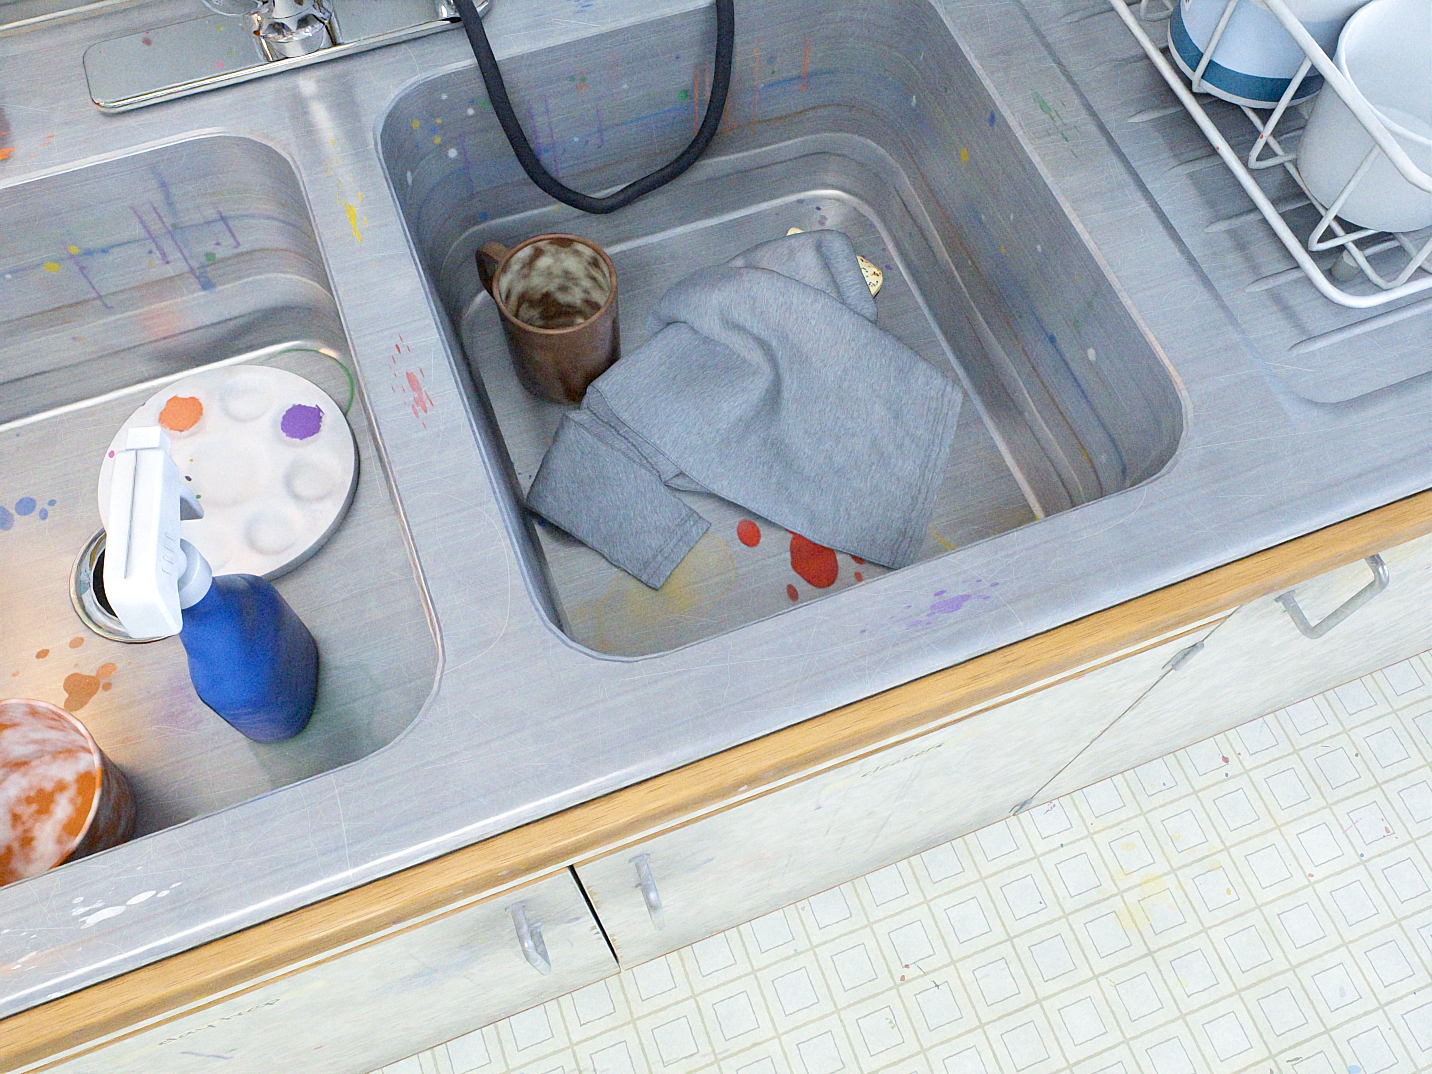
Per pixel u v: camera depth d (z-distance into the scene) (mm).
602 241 911
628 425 828
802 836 940
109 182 715
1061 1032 1361
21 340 789
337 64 735
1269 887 1434
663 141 849
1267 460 630
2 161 697
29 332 786
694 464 821
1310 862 1447
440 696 567
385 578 800
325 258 675
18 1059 516
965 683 577
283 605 713
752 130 872
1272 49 673
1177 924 1414
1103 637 589
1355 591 898
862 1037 1355
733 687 571
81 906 523
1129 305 672
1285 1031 1366
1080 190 704
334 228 682
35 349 799
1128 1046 1356
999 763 986
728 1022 1359
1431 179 577
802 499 823
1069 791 1344
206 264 791
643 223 911
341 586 797
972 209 799
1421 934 1414
